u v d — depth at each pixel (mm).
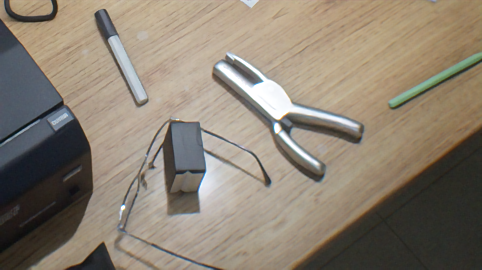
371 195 1099
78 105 1153
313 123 1133
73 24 1211
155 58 1186
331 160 1120
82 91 1163
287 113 1128
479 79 1175
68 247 1066
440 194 2067
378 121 1145
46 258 1060
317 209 1090
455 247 2011
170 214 1086
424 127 1142
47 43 1196
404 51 1194
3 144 968
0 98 992
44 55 1188
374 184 1106
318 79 1173
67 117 979
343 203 1094
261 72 1157
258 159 1090
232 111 1150
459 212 2048
